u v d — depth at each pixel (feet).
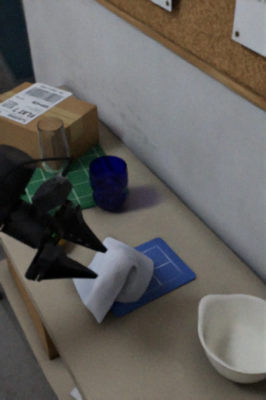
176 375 2.654
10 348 3.094
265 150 2.720
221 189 3.240
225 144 3.030
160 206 3.699
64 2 4.492
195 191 3.550
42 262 2.275
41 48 5.499
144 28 3.323
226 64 2.725
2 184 2.269
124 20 3.625
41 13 5.118
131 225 3.544
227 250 3.346
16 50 8.914
